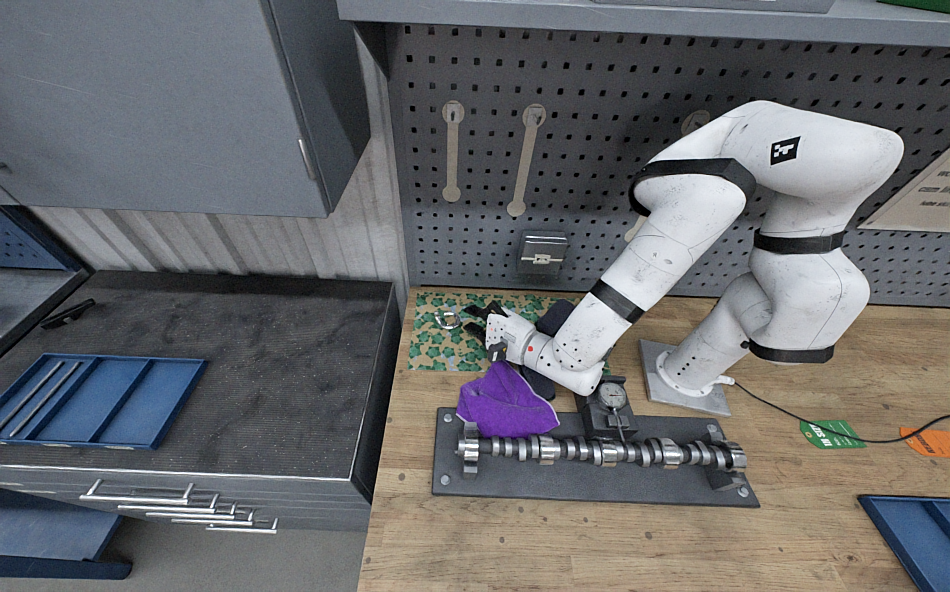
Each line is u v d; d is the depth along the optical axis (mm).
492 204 750
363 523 1063
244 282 967
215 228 869
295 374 773
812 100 576
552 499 607
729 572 553
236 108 366
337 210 827
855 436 712
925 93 563
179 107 367
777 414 743
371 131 687
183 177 431
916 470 671
